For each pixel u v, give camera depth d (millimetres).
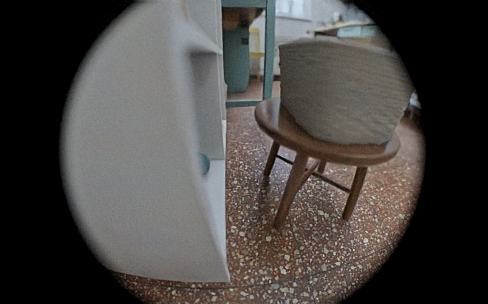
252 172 590
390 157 196
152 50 59
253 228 397
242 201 476
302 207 449
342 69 156
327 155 206
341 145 212
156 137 83
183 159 93
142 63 61
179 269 216
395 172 550
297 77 236
